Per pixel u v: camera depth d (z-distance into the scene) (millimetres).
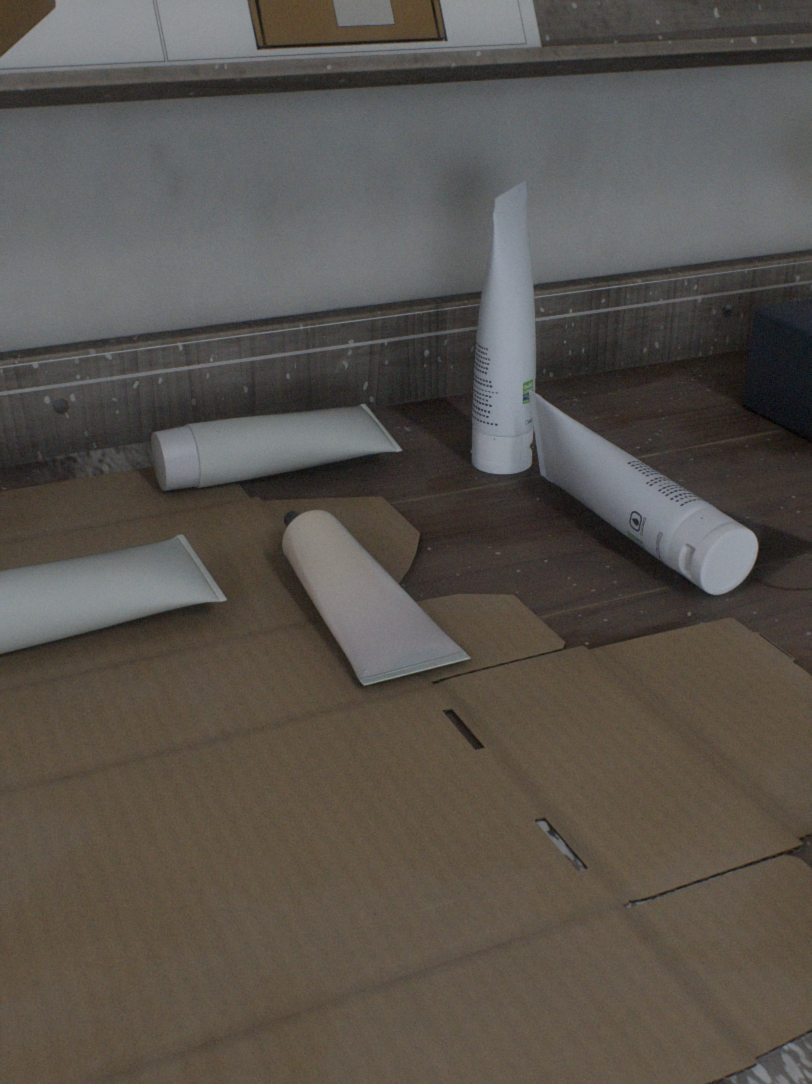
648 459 837
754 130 986
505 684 591
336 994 424
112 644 624
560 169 931
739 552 663
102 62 616
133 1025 412
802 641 631
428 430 883
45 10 608
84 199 802
